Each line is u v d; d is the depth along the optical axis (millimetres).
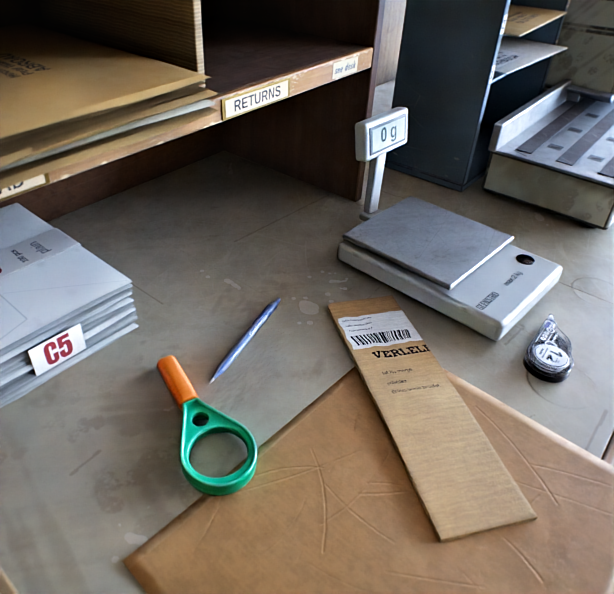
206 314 573
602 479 420
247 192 800
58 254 546
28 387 479
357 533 383
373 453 435
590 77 881
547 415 471
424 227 641
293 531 383
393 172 862
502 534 384
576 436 453
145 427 454
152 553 368
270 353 526
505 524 385
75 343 494
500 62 760
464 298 552
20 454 431
